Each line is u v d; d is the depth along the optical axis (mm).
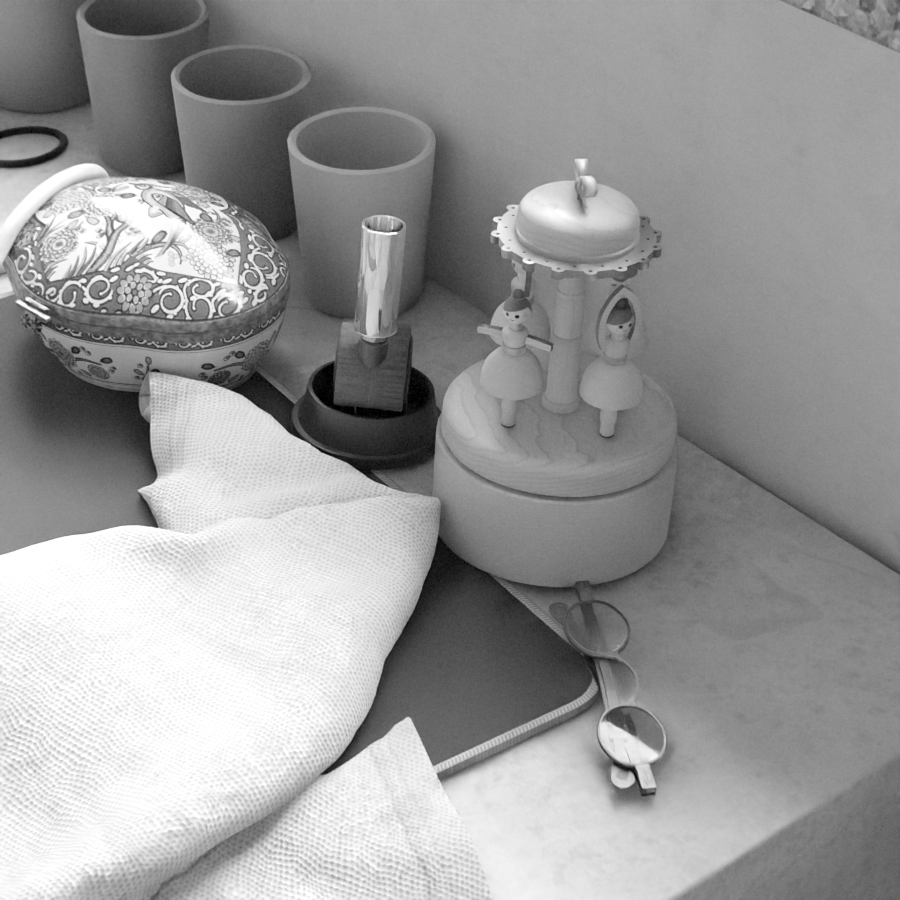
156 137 1171
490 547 890
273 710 792
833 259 885
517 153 1025
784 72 868
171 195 1006
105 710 795
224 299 968
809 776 808
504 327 863
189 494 915
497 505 877
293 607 838
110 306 966
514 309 852
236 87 1136
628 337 862
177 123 1171
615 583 901
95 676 805
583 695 837
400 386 948
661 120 937
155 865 734
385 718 826
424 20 1045
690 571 908
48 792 775
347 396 950
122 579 856
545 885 762
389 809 778
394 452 959
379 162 1079
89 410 995
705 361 973
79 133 1231
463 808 793
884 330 877
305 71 1102
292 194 1119
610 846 778
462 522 895
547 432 883
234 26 1183
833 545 923
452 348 1048
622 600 892
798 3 818
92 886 722
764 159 895
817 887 848
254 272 982
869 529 928
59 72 1237
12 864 751
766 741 823
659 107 935
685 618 883
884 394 890
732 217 924
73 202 1006
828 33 841
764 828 786
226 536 874
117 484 948
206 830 747
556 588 898
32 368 1023
